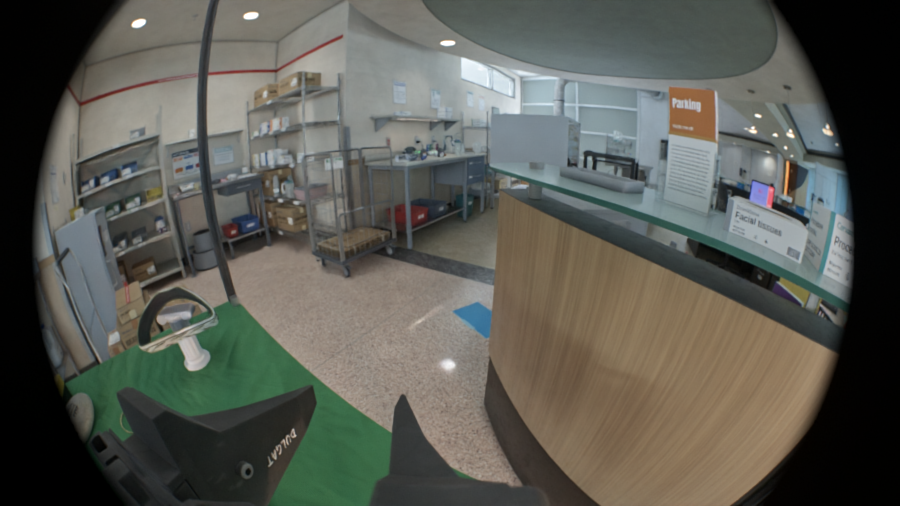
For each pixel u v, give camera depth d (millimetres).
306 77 2394
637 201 406
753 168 8195
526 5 1818
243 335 411
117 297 907
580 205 1105
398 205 3513
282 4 1963
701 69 2010
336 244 2593
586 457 532
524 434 820
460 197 4167
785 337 166
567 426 603
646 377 400
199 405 252
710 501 207
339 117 2678
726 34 999
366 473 222
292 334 1721
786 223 172
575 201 1173
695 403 301
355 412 298
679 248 3054
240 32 2272
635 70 3024
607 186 500
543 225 663
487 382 1199
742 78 1564
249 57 2732
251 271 2582
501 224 930
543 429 702
